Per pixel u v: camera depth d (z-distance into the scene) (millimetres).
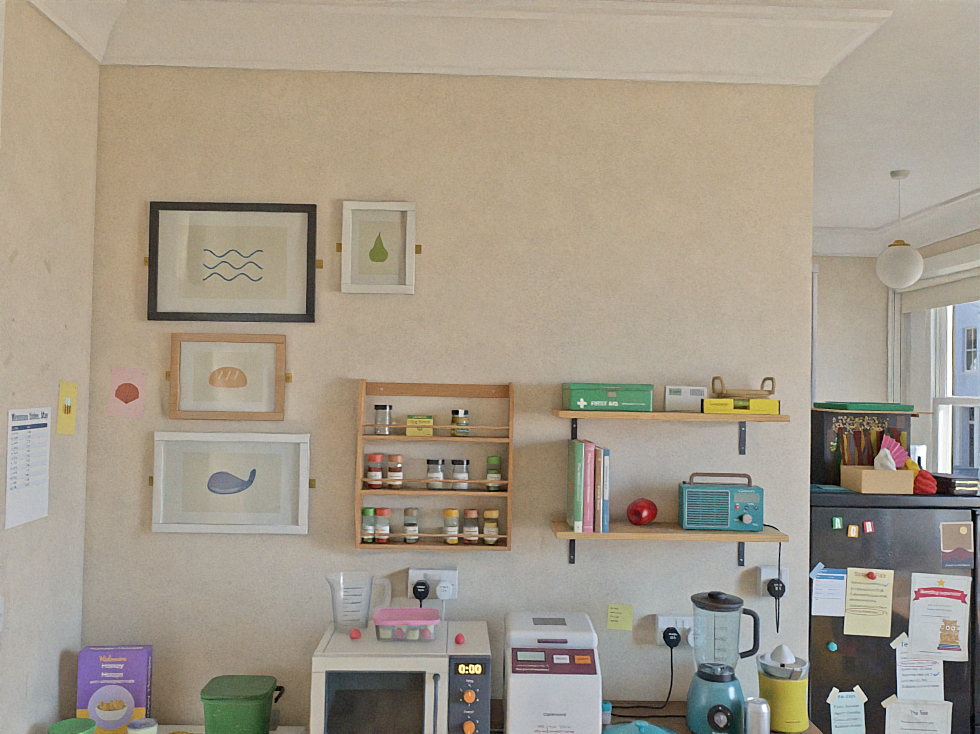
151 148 2549
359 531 2468
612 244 2580
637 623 2552
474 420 2555
